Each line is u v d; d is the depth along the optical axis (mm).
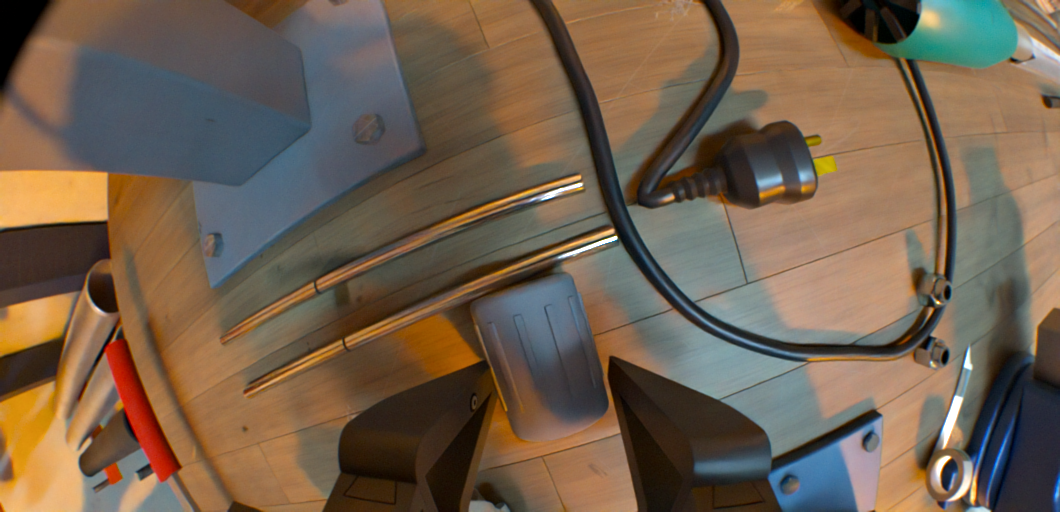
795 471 153
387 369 163
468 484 106
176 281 164
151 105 53
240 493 194
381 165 137
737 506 64
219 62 70
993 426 132
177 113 66
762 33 119
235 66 79
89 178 158
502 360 119
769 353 143
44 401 265
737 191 120
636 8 123
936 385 146
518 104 136
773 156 110
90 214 200
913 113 116
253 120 101
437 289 154
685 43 125
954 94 105
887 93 116
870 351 140
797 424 156
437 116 139
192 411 184
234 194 142
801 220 138
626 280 149
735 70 121
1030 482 89
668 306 150
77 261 187
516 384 121
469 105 137
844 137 126
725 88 123
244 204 143
